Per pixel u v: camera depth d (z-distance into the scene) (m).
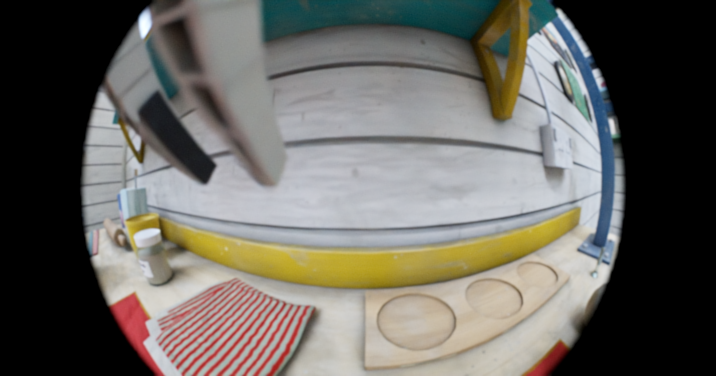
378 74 0.195
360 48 0.193
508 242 0.175
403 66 0.196
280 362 0.068
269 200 0.217
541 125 0.171
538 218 0.186
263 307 0.134
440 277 0.187
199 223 0.234
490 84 0.168
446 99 0.190
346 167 0.207
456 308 0.122
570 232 0.146
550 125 0.139
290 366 0.072
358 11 0.157
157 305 0.057
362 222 0.210
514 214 0.192
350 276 0.195
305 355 0.088
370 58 0.193
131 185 0.290
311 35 0.195
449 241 0.199
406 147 0.200
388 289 0.192
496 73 0.157
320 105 0.203
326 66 0.202
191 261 0.191
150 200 0.259
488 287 0.139
